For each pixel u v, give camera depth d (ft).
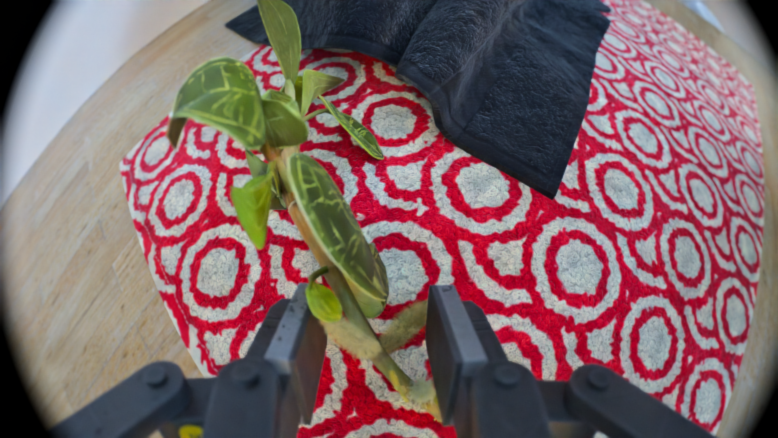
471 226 0.387
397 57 0.450
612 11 0.697
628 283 0.342
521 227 0.384
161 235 0.398
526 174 0.401
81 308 0.354
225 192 0.424
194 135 0.483
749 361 0.264
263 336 0.219
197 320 0.342
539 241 0.375
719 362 0.268
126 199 0.450
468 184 0.413
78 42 0.519
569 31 0.577
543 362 0.311
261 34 0.611
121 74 0.691
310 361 0.223
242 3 0.774
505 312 0.340
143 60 0.702
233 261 0.377
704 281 0.328
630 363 0.296
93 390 0.291
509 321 0.335
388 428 0.289
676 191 0.400
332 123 0.468
